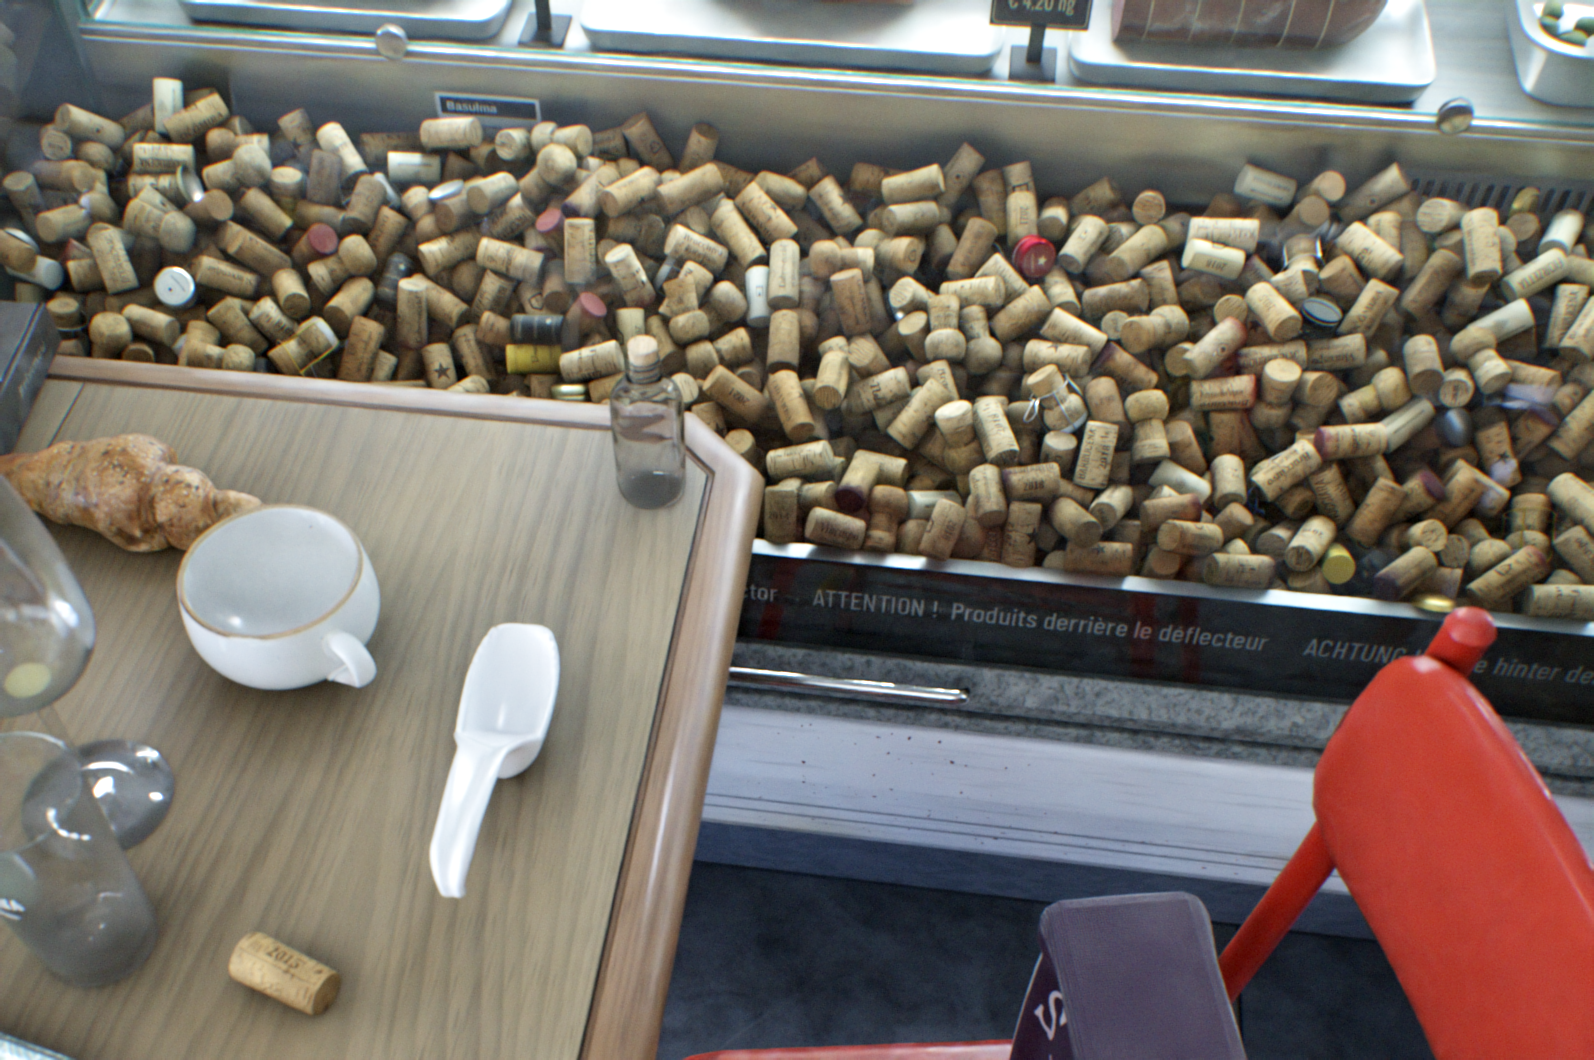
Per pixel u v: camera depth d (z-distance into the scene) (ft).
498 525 2.930
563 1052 2.330
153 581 2.865
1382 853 2.627
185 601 2.581
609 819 2.560
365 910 2.471
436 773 2.616
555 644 2.652
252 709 2.697
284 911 2.472
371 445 3.054
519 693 2.677
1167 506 3.672
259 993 2.392
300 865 2.519
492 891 2.487
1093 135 4.014
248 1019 2.367
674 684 2.714
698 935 5.315
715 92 4.069
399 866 2.515
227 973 2.412
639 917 2.457
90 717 2.692
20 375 3.074
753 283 4.020
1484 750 2.375
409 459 3.031
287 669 2.590
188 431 3.084
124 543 2.875
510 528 2.925
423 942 2.437
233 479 3.008
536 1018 2.361
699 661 2.743
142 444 2.853
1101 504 3.674
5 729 2.681
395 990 2.391
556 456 3.030
